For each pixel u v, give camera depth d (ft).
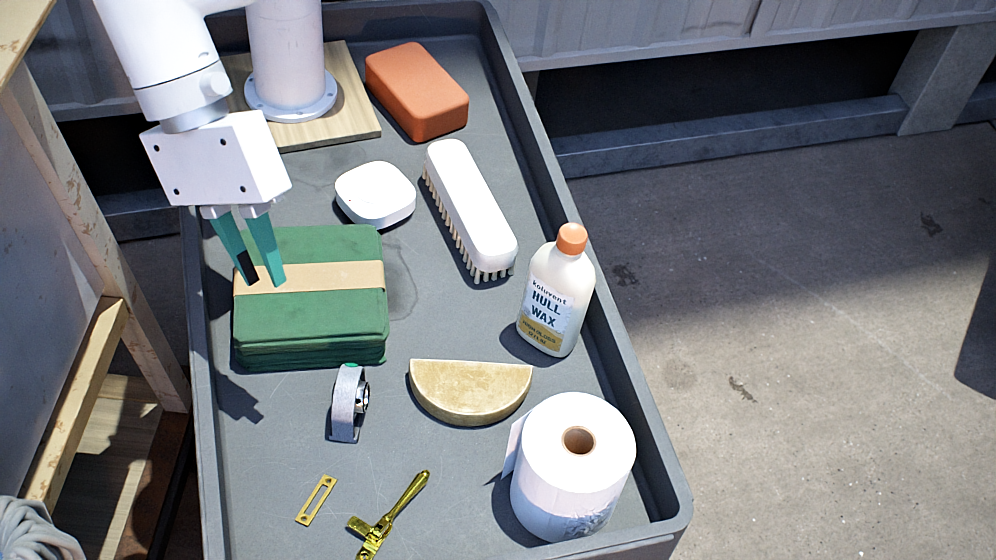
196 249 3.593
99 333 4.246
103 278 4.239
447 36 4.879
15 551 2.539
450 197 3.935
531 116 4.261
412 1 4.693
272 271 2.865
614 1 6.676
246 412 3.429
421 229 4.061
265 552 3.119
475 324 3.781
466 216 3.869
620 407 3.586
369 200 3.977
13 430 3.548
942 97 8.614
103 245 4.067
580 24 6.756
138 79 2.582
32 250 3.540
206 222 3.958
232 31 4.542
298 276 3.585
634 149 7.985
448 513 3.272
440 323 3.766
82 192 3.791
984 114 9.047
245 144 2.598
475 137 4.451
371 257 3.686
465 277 3.924
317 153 4.275
